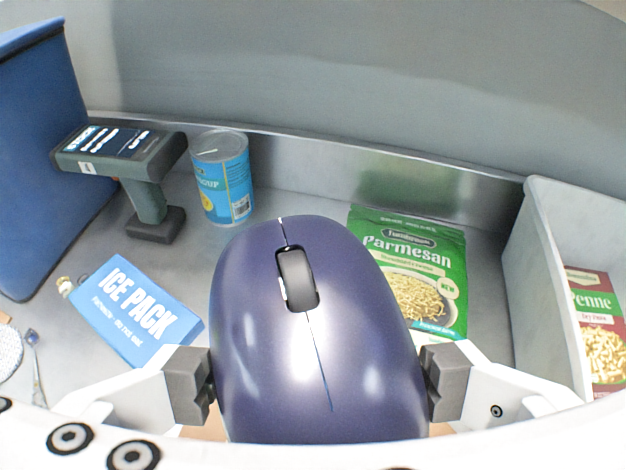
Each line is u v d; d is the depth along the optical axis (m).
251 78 0.402
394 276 0.364
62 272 0.371
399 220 0.448
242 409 0.067
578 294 0.324
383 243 0.399
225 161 0.367
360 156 0.426
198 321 0.321
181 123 0.450
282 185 0.495
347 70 0.368
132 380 0.066
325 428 0.063
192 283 0.377
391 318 0.080
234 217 0.435
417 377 0.075
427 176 0.422
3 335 0.289
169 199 0.478
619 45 0.244
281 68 0.384
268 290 0.080
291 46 0.360
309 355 0.070
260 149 0.455
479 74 0.330
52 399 0.258
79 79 0.449
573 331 0.208
